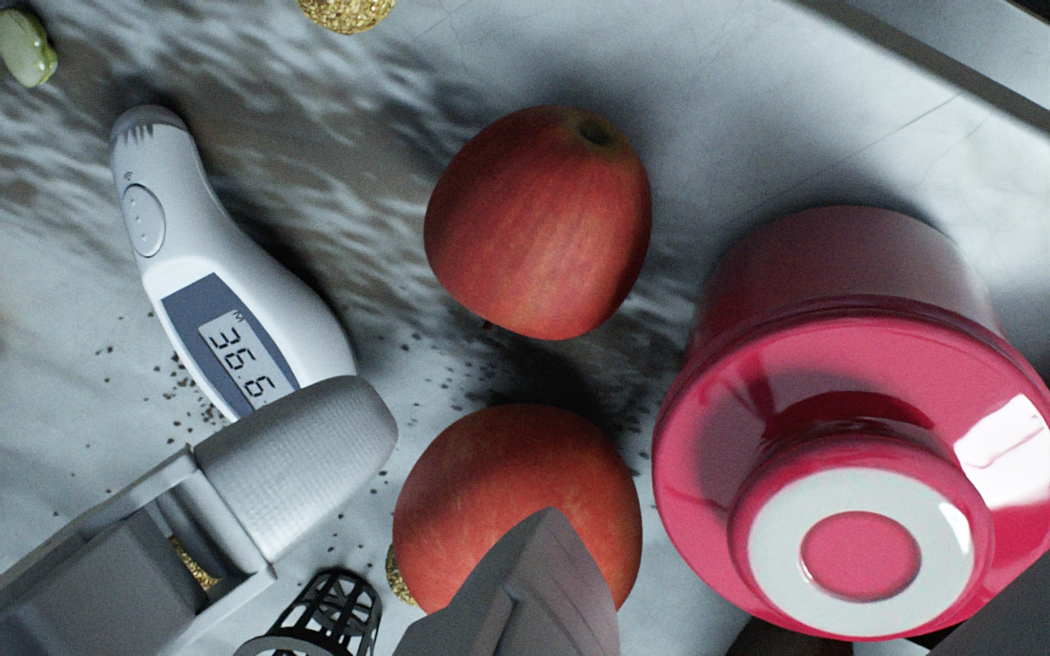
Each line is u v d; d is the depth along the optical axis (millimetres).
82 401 424
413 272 362
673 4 301
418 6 317
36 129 367
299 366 337
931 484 228
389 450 185
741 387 251
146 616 157
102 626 151
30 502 460
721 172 322
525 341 365
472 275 280
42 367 420
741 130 314
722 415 255
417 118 333
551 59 316
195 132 353
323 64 332
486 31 316
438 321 370
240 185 360
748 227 328
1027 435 241
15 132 369
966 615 270
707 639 415
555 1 307
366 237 359
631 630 421
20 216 386
